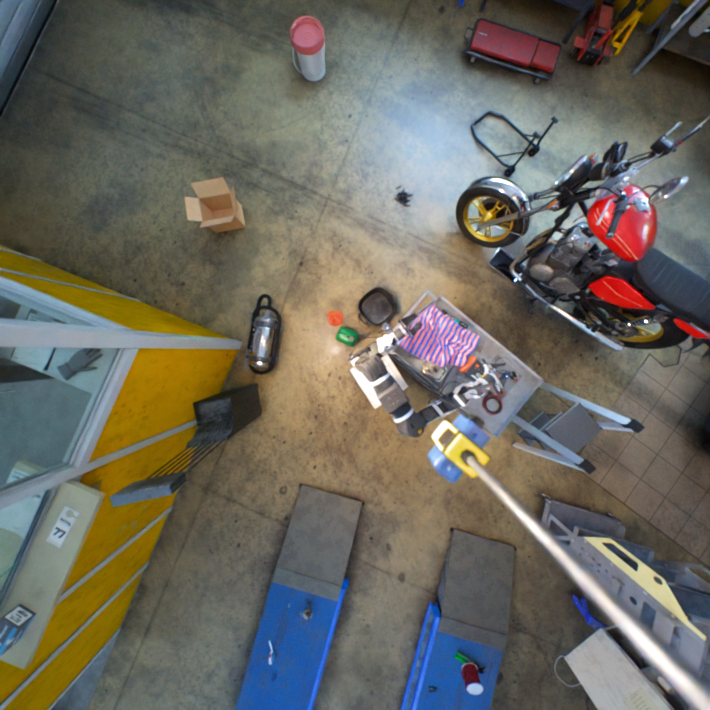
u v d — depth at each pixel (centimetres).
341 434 211.0
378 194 220.2
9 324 74.2
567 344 214.8
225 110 223.3
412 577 206.1
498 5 228.3
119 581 178.4
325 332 214.8
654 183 221.3
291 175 220.8
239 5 227.7
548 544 30.7
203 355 170.2
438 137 222.7
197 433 163.4
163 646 203.3
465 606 191.1
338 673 202.7
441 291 216.6
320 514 201.5
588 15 225.2
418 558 206.8
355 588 205.6
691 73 225.9
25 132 221.9
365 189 220.4
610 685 160.8
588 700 202.2
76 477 113.1
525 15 227.9
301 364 213.5
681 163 222.1
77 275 216.4
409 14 227.7
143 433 144.5
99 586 159.6
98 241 217.8
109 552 156.1
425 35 226.8
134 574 193.3
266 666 186.7
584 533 173.3
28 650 105.9
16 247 217.4
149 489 107.4
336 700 201.8
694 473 210.2
